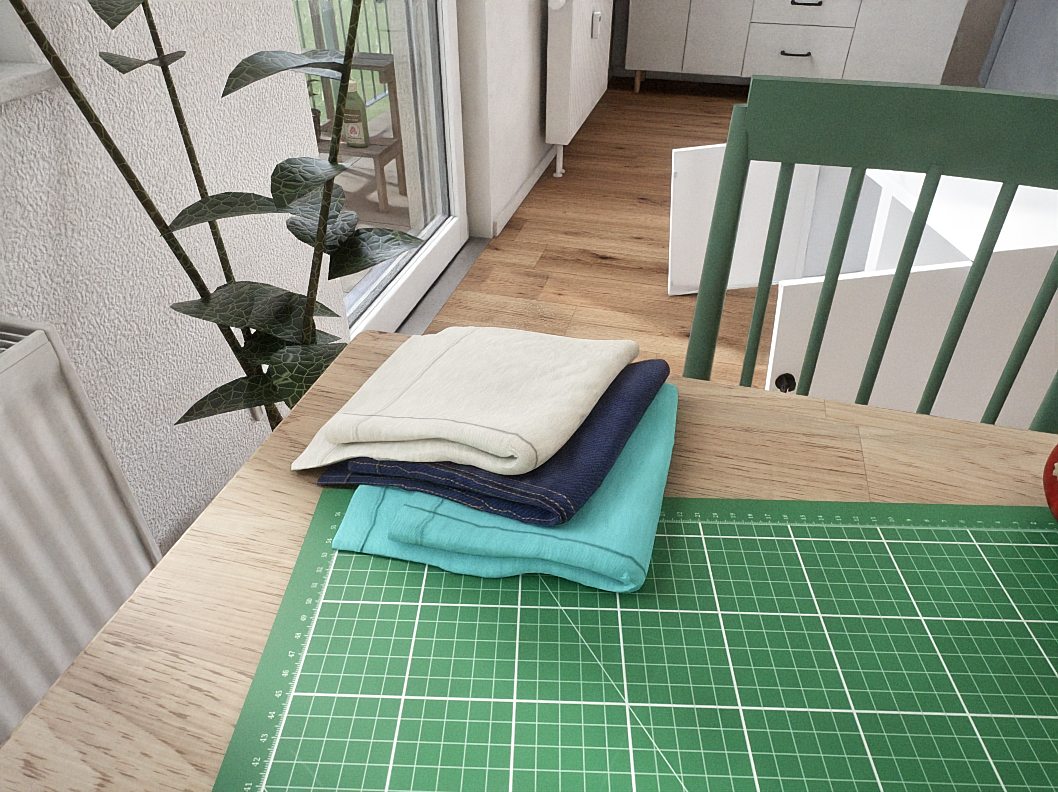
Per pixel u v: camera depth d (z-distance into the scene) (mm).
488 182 2326
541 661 331
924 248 1656
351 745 300
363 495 405
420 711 312
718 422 479
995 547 388
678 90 4032
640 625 347
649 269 2267
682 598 360
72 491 725
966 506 413
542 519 365
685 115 3637
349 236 805
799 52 3612
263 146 1137
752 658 333
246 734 303
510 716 310
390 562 378
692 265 2090
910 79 3555
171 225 749
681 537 393
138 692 322
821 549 386
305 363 797
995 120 642
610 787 287
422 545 374
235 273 1120
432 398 425
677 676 326
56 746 302
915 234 707
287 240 1246
